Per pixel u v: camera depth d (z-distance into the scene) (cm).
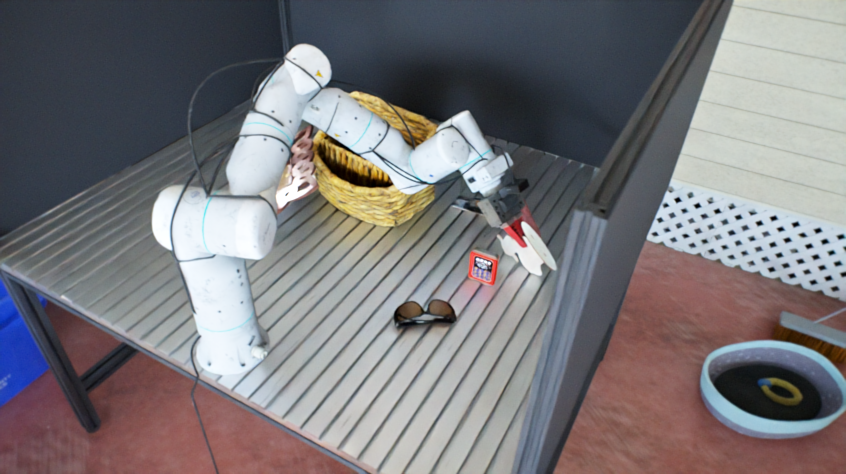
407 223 177.3
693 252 301.8
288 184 169.7
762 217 276.2
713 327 264.0
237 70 222.2
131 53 181.2
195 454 207.6
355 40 224.9
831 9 219.9
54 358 186.7
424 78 219.3
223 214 109.6
